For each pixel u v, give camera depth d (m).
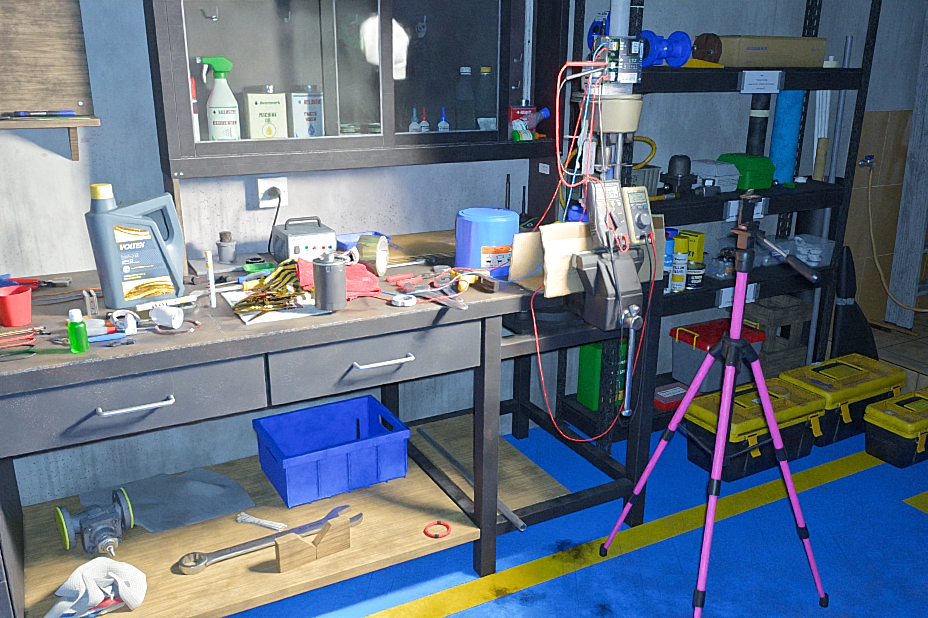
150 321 1.811
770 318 3.286
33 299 1.959
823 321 3.426
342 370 1.875
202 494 2.365
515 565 2.326
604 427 2.925
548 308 2.256
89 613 1.833
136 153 2.209
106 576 1.895
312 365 1.834
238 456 2.608
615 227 2.018
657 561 2.352
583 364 3.066
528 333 2.168
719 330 3.291
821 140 3.364
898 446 2.878
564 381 3.178
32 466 2.308
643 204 2.072
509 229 2.190
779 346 3.541
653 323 2.312
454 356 2.016
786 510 2.625
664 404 3.058
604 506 2.635
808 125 3.455
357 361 1.887
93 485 2.408
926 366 3.486
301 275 1.979
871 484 2.791
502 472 2.523
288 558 2.023
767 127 3.341
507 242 2.197
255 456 2.604
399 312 1.894
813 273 1.647
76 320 1.601
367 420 2.677
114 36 2.105
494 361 2.076
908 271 3.825
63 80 2.062
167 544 2.135
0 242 2.111
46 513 2.271
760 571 2.312
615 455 2.972
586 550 2.400
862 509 2.636
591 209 2.011
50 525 2.214
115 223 1.838
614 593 2.210
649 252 2.043
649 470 2.157
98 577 1.849
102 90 2.127
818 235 3.441
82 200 2.177
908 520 2.576
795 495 2.031
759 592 2.221
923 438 2.853
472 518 2.272
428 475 2.514
